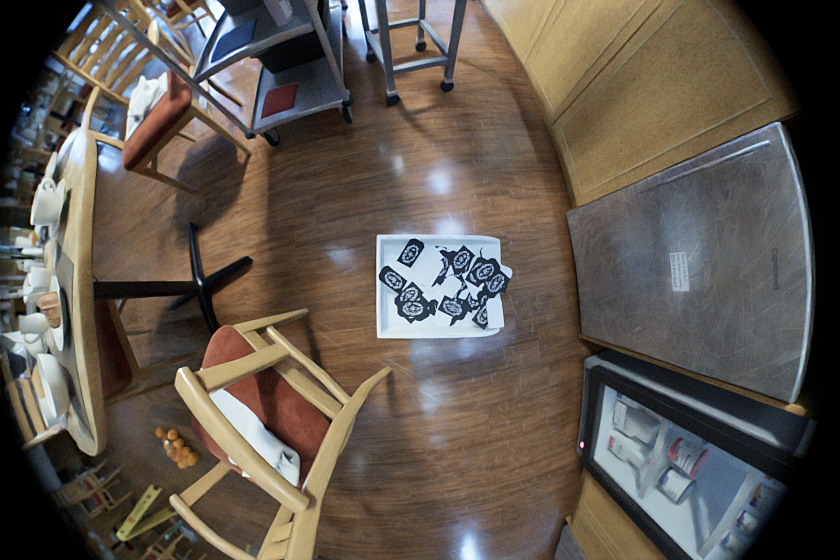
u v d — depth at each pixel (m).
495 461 0.850
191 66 0.446
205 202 0.854
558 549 0.775
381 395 0.851
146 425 0.847
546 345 0.852
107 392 0.378
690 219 0.293
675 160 0.302
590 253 0.704
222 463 0.395
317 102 0.670
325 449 0.328
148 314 0.851
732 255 0.199
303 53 0.610
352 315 0.853
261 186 0.855
